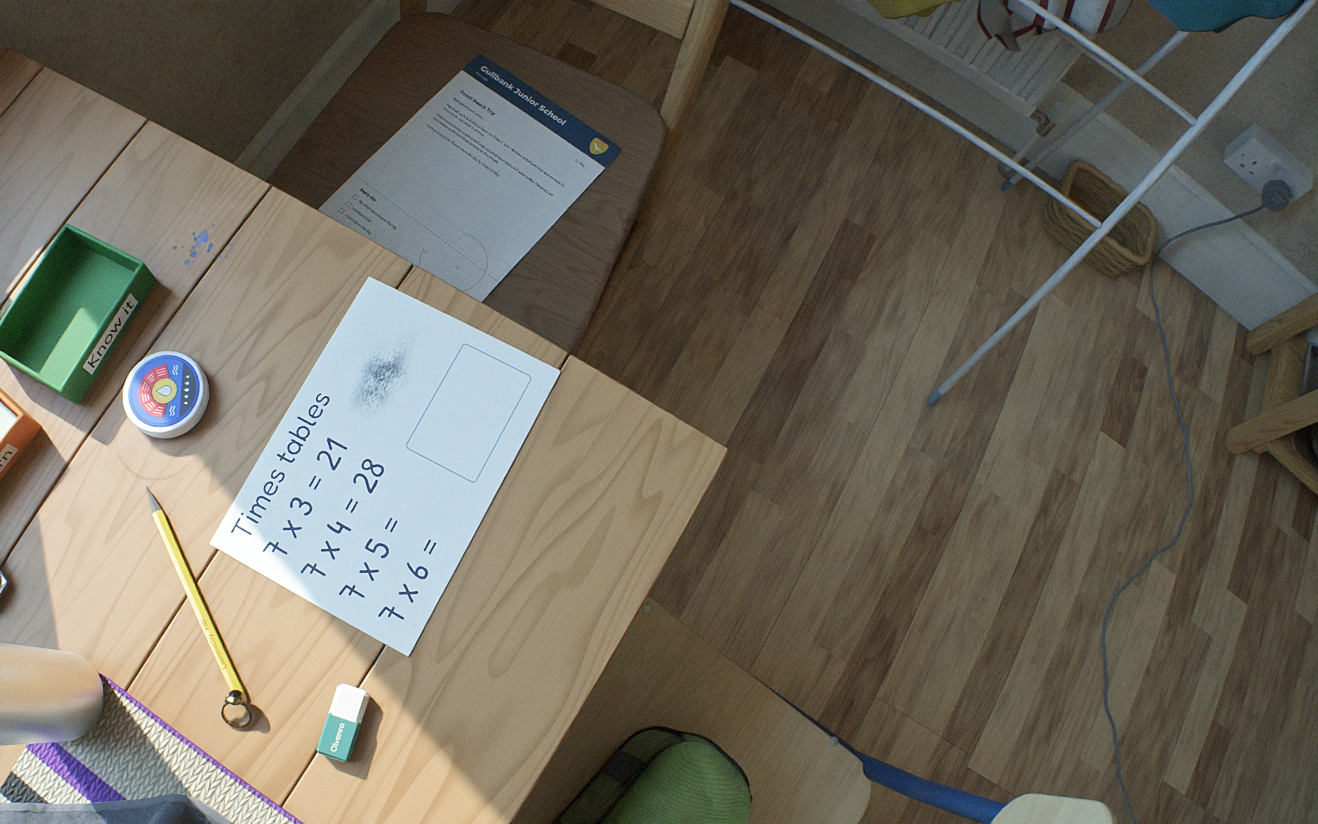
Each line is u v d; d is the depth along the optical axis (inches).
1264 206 45.12
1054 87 52.19
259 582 22.49
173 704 21.74
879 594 51.45
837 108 59.85
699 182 58.24
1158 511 52.39
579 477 23.08
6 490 23.12
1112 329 55.68
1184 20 27.85
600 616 22.22
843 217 57.62
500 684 21.83
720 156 58.75
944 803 27.68
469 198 38.46
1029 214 57.87
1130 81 39.75
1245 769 47.71
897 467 53.36
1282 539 51.67
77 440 23.44
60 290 24.38
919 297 56.18
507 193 38.51
